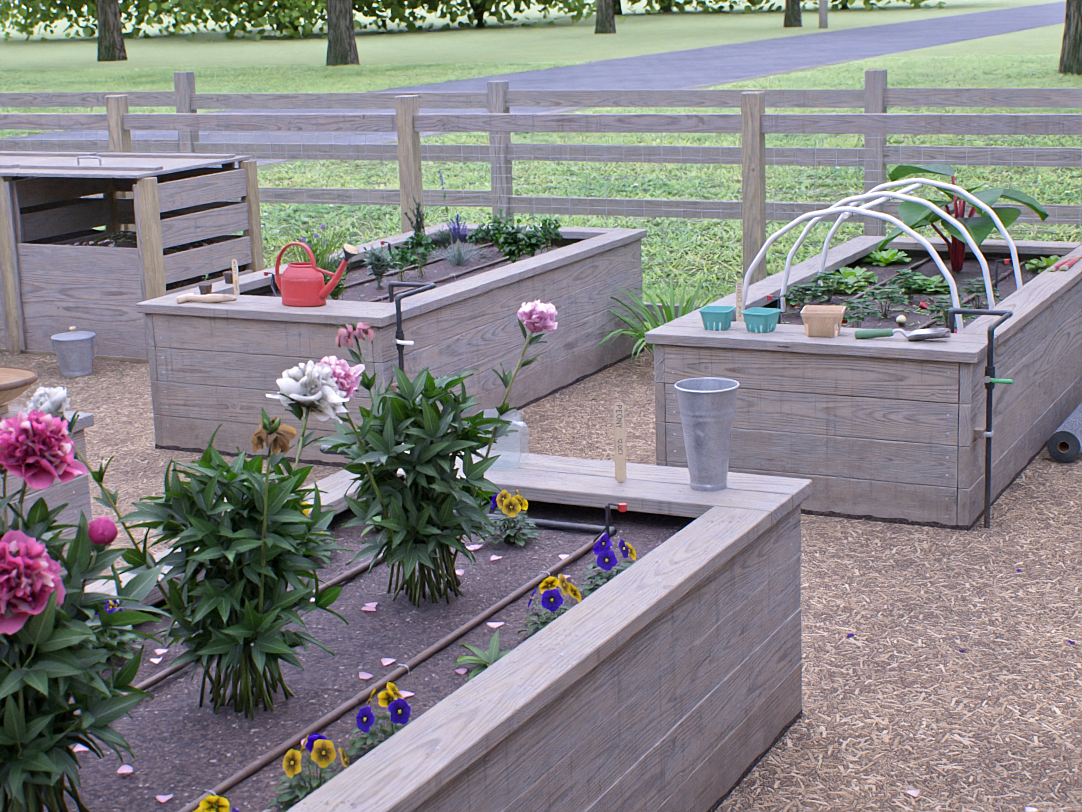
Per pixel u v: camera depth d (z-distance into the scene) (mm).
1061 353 7157
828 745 4375
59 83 38264
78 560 2793
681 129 8752
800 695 4540
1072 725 4439
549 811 3302
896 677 4779
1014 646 4966
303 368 3496
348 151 12855
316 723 3234
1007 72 30493
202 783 3041
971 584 5475
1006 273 7674
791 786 4162
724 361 6254
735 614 4092
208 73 40589
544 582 3643
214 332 7204
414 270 8081
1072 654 4894
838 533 6017
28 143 14137
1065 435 6745
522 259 8683
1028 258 8076
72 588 2761
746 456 6294
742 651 4150
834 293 7456
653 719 3708
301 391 3466
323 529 3318
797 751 4348
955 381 5907
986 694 4647
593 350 8533
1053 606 5263
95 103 13763
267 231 13555
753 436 6267
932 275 7777
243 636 3203
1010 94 10734
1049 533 5937
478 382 7564
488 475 4579
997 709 4551
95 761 3161
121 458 7325
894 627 5141
